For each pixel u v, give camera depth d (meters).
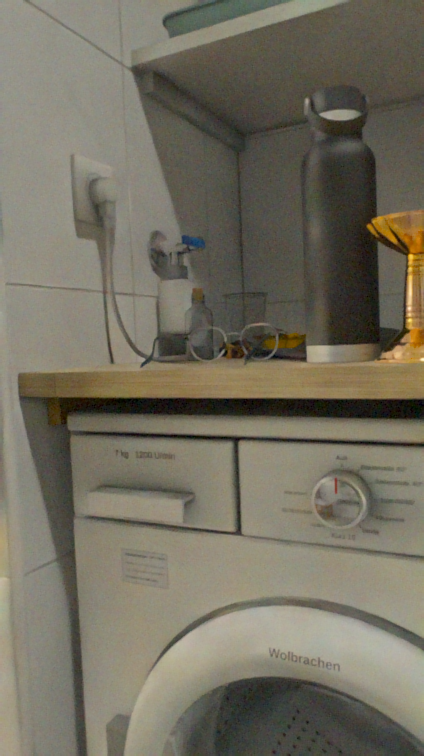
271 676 0.567
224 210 1.176
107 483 0.682
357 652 0.526
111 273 0.801
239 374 0.558
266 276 1.224
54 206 0.745
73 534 0.770
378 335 0.593
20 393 0.683
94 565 0.705
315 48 0.863
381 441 0.544
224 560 0.626
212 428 0.619
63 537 0.753
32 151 0.712
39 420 0.718
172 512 0.615
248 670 0.572
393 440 0.538
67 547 0.760
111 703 0.709
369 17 0.785
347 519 0.536
